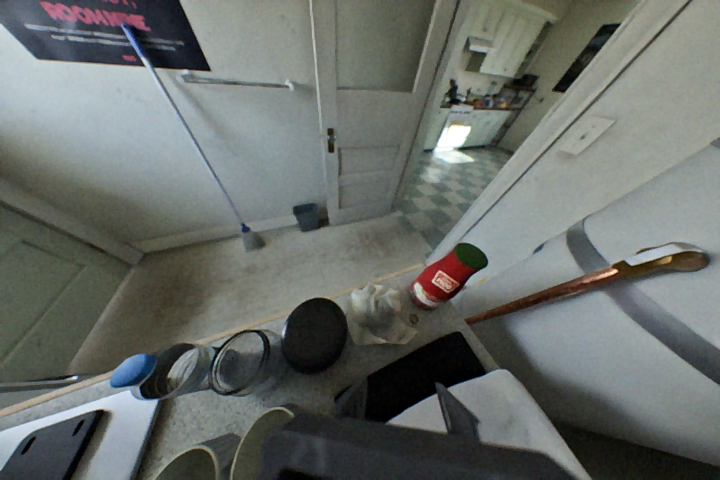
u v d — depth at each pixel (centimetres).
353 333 32.7
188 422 24.3
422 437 5.6
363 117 107.9
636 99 47.0
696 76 39.7
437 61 102.5
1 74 62.5
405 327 35.3
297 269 138.5
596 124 53.6
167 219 124.2
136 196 106.5
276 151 117.4
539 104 366.9
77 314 93.3
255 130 104.0
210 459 21.6
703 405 21.9
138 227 120.8
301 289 126.9
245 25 74.4
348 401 8.3
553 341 35.1
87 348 92.5
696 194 22.4
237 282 126.2
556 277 35.7
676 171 26.1
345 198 157.3
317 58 80.3
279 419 24.4
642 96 46.1
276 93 94.9
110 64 69.2
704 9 37.6
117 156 90.0
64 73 67.0
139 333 99.2
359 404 10.4
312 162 133.2
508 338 44.4
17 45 59.8
